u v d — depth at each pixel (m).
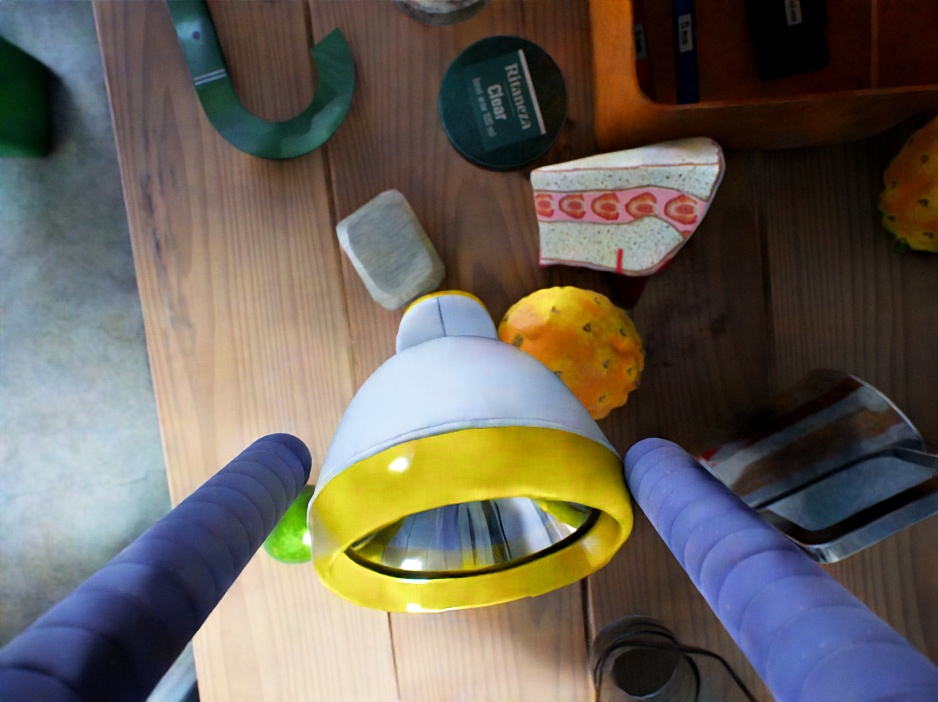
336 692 0.357
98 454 1.232
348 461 0.109
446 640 0.353
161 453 1.229
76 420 1.227
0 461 1.237
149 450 1.229
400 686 0.355
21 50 1.111
